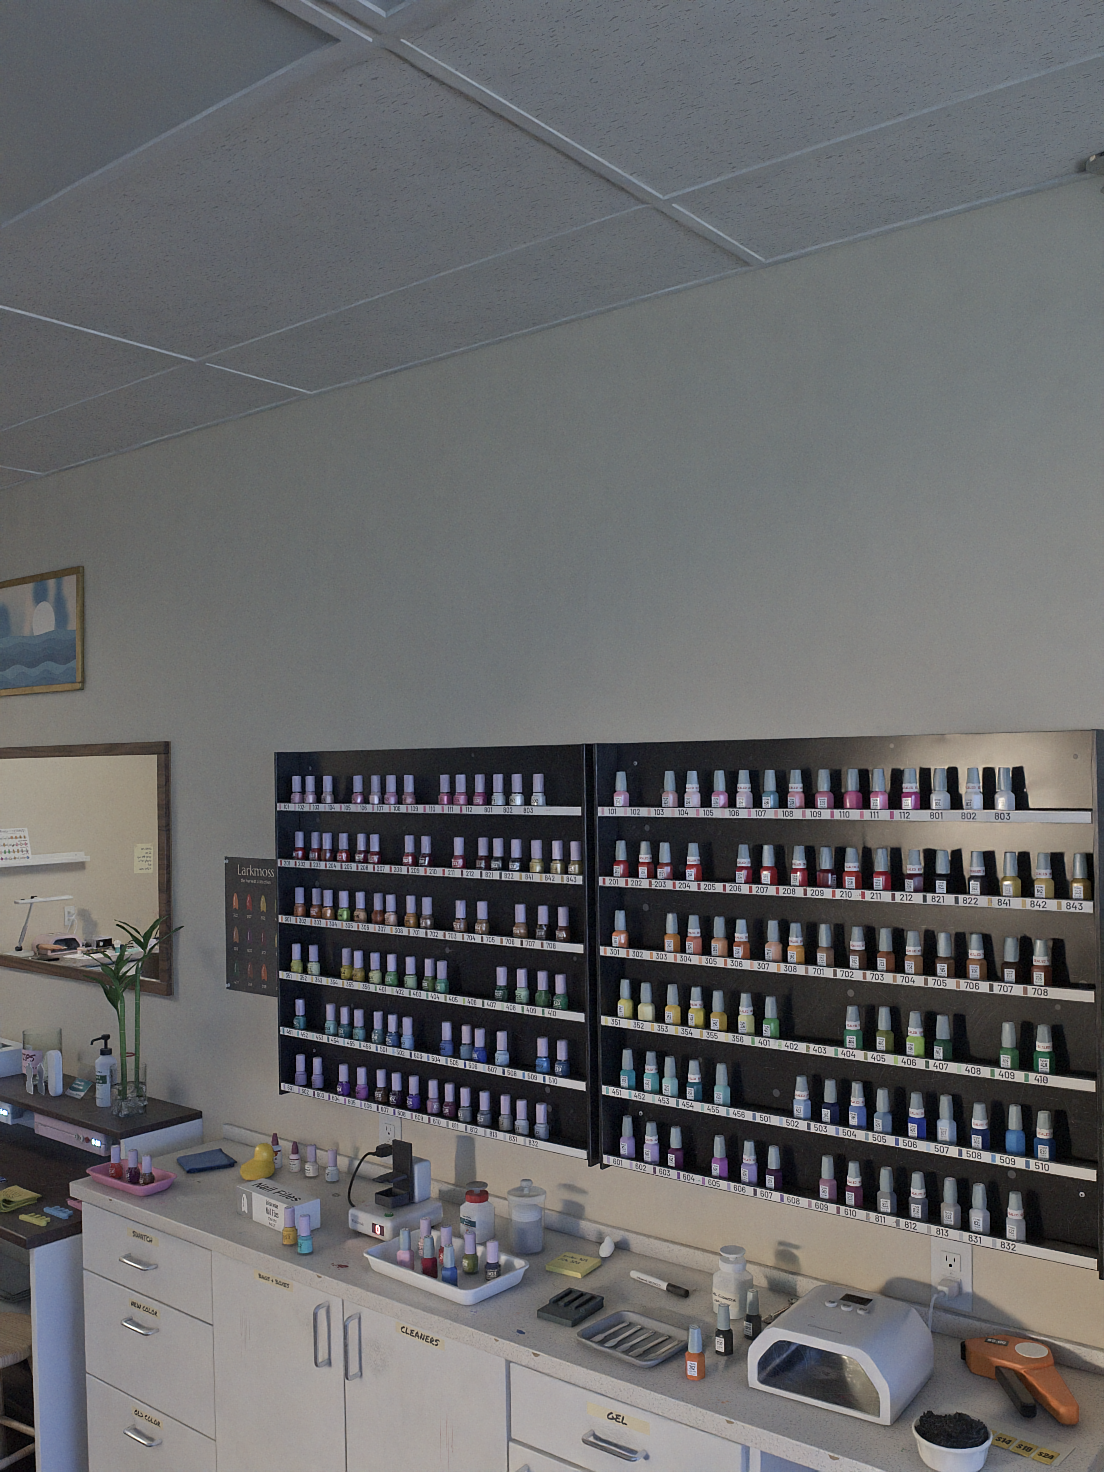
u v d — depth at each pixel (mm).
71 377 2848
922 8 1478
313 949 2945
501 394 2660
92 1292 2857
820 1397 1819
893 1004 2106
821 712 2199
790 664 2237
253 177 1895
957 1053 2037
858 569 2157
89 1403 2867
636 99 1687
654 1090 2360
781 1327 1848
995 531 2011
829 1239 2180
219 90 1641
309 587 3034
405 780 2768
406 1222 2493
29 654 3820
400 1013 2825
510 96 1676
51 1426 2918
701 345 2355
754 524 2283
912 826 2089
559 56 1579
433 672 2777
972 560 2034
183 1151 3096
